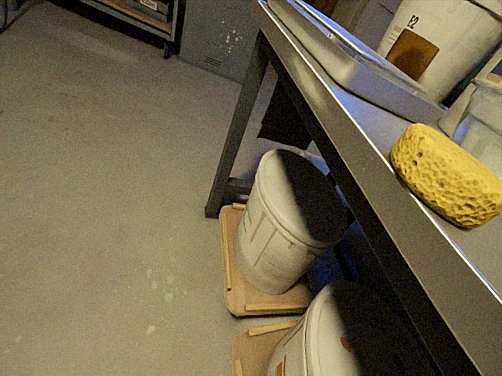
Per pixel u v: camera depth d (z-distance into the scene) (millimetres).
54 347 483
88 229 653
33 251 569
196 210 862
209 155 1101
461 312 122
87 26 1369
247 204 625
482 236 153
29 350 468
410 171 148
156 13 1449
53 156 749
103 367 493
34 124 794
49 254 578
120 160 854
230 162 725
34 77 931
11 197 624
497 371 110
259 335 573
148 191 822
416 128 155
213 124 1290
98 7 1310
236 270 660
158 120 1101
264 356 547
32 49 1031
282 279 597
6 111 782
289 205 522
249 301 618
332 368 327
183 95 1349
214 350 600
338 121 221
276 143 1473
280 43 359
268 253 556
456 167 130
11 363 450
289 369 382
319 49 294
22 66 941
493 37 438
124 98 1094
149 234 722
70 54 1127
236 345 536
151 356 537
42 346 477
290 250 520
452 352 148
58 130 820
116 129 944
